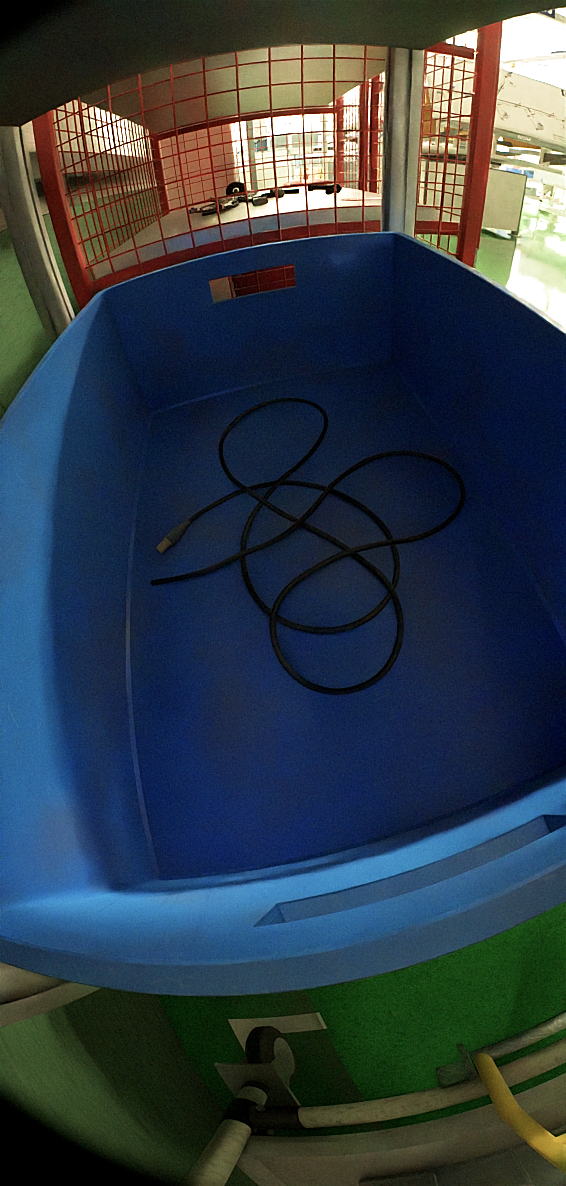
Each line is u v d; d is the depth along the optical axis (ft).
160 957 0.178
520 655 1.030
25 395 0.624
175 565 1.158
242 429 1.528
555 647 1.043
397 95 0.825
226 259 1.179
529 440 0.986
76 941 0.180
